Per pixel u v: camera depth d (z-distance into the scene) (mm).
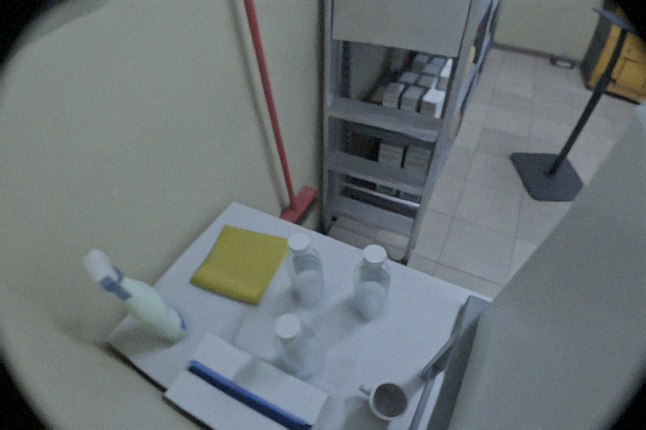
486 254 1535
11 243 421
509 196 1784
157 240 708
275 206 1152
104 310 627
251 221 801
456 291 643
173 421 396
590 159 1970
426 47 883
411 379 536
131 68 514
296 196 1249
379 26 909
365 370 552
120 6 451
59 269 511
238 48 725
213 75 689
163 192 679
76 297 557
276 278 687
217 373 486
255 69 806
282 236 764
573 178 1827
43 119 414
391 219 1387
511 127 2237
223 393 470
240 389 462
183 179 719
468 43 821
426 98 1219
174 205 721
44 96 404
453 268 1497
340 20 950
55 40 385
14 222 418
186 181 730
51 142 437
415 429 404
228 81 737
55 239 490
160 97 590
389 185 1224
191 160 721
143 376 592
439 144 1049
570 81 2720
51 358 286
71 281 539
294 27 884
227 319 629
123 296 436
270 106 853
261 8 739
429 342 578
